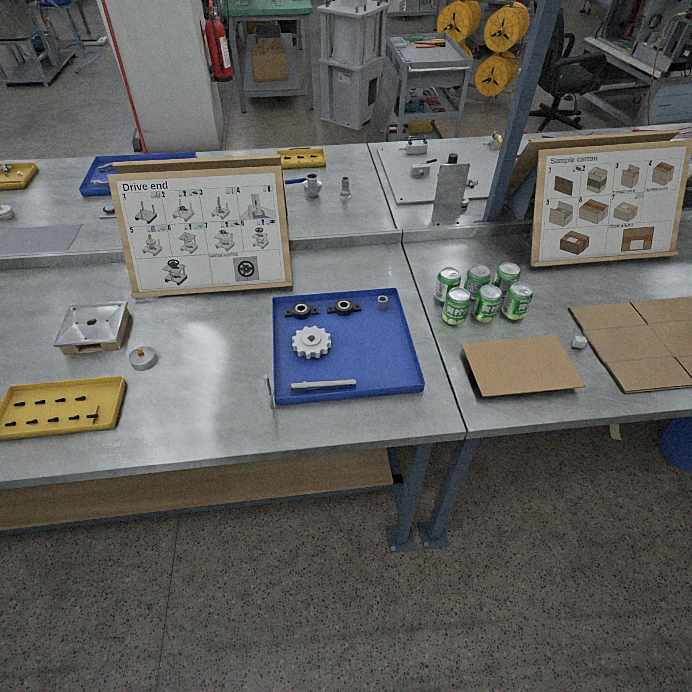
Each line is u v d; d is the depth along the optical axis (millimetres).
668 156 1361
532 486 1849
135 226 1271
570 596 1582
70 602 1575
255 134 4103
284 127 4204
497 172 1445
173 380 1134
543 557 1666
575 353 1191
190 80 3461
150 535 1723
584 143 1398
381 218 1625
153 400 1094
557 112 4048
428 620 1532
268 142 3994
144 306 1317
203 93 3534
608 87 4820
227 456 993
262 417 1060
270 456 1012
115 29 3190
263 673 1438
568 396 1098
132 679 1431
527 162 1463
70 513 1554
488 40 4076
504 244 1516
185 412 1070
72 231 1570
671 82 3623
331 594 1585
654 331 1233
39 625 1531
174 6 3134
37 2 5018
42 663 1461
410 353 1188
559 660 1460
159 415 1065
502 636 1502
